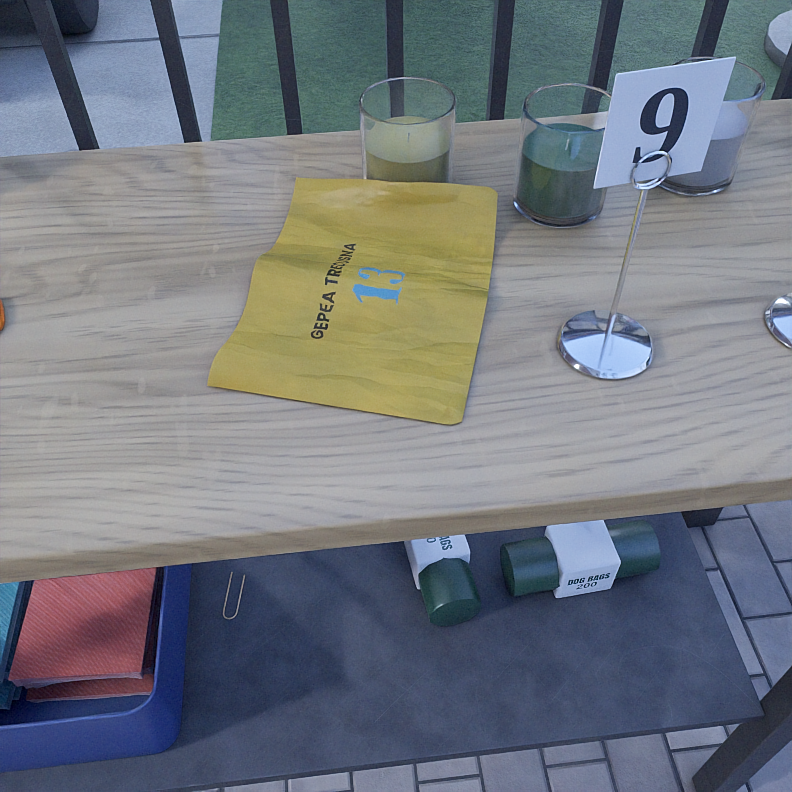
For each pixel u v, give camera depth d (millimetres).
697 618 1039
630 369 552
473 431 524
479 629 1034
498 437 521
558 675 992
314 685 988
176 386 556
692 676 988
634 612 1046
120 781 917
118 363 572
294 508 486
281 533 479
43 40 728
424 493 492
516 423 528
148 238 671
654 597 1060
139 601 976
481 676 992
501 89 815
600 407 537
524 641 1022
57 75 754
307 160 747
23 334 594
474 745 937
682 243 654
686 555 1102
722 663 998
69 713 966
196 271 640
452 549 1031
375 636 1030
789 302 592
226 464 509
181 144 770
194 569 1100
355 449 516
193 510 486
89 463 512
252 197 708
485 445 516
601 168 456
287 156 753
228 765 926
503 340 581
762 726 968
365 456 512
